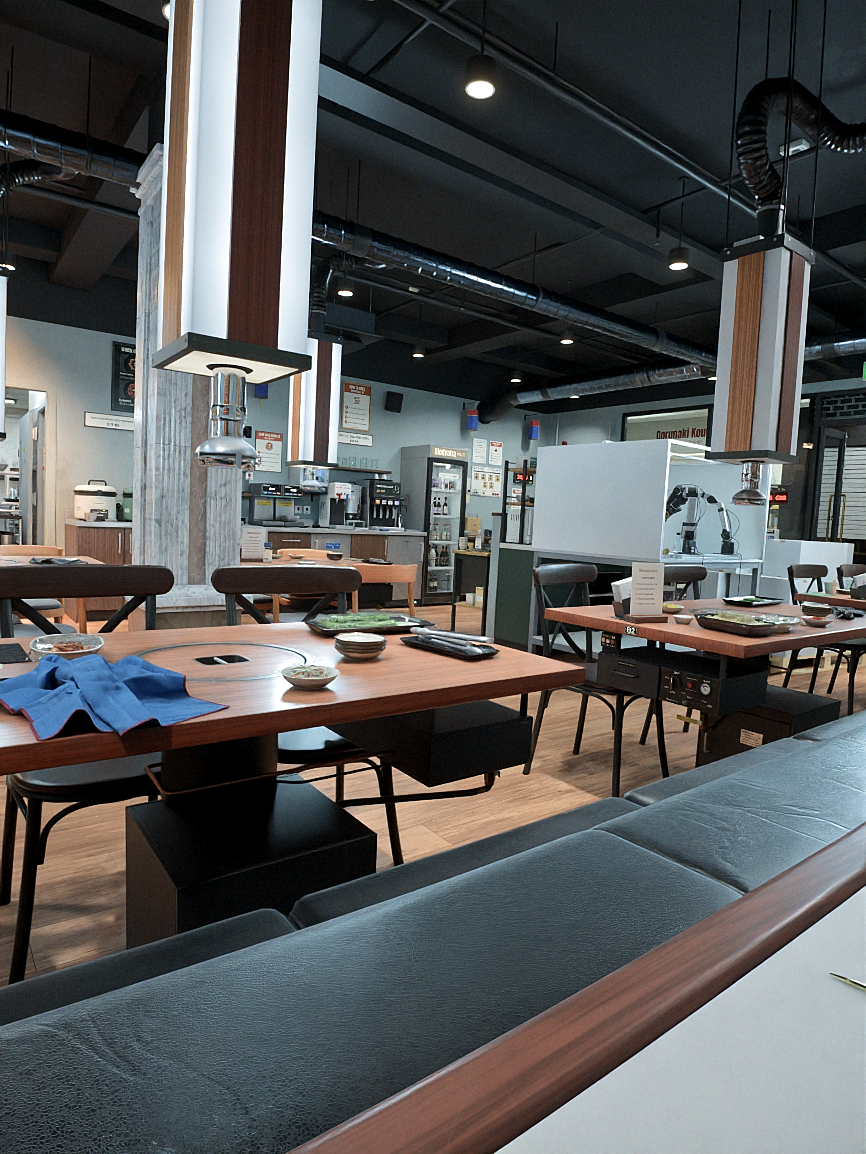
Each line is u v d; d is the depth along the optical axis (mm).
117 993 336
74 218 4910
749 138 2467
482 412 9128
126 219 4602
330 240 3893
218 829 1338
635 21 2859
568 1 2769
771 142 3707
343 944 384
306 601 4422
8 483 11907
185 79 1276
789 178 4078
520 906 431
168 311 1361
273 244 1337
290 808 1453
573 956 380
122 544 6057
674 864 493
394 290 5736
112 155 3130
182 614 3265
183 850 1247
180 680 1145
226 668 1416
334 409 4391
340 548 7419
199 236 1258
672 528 5633
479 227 5075
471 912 422
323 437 4355
